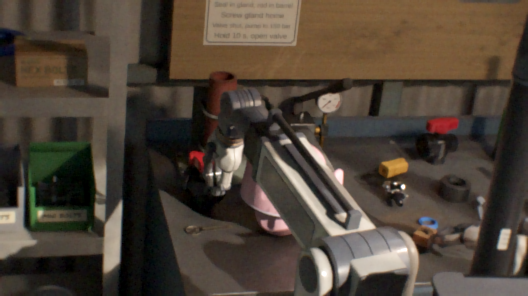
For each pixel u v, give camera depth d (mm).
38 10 2399
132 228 2757
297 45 2504
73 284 2630
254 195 2094
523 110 1291
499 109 2852
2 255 2134
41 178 2360
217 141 1908
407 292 1527
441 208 2379
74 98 2007
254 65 2502
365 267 1441
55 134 2566
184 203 2279
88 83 2100
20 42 2085
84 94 2048
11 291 2575
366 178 2479
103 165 2489
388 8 2515
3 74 2099
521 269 1530
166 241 2277
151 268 2542
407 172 2532
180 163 2428
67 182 2335
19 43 2079
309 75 2551
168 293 2258
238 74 2504
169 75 2463
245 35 2459
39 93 2030
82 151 2353
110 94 2025
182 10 2391
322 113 2717
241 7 2422
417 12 2540
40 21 2416
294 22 2473
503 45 2644
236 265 2069
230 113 1812
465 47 2620
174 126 2545
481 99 2827
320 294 1449
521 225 1851
